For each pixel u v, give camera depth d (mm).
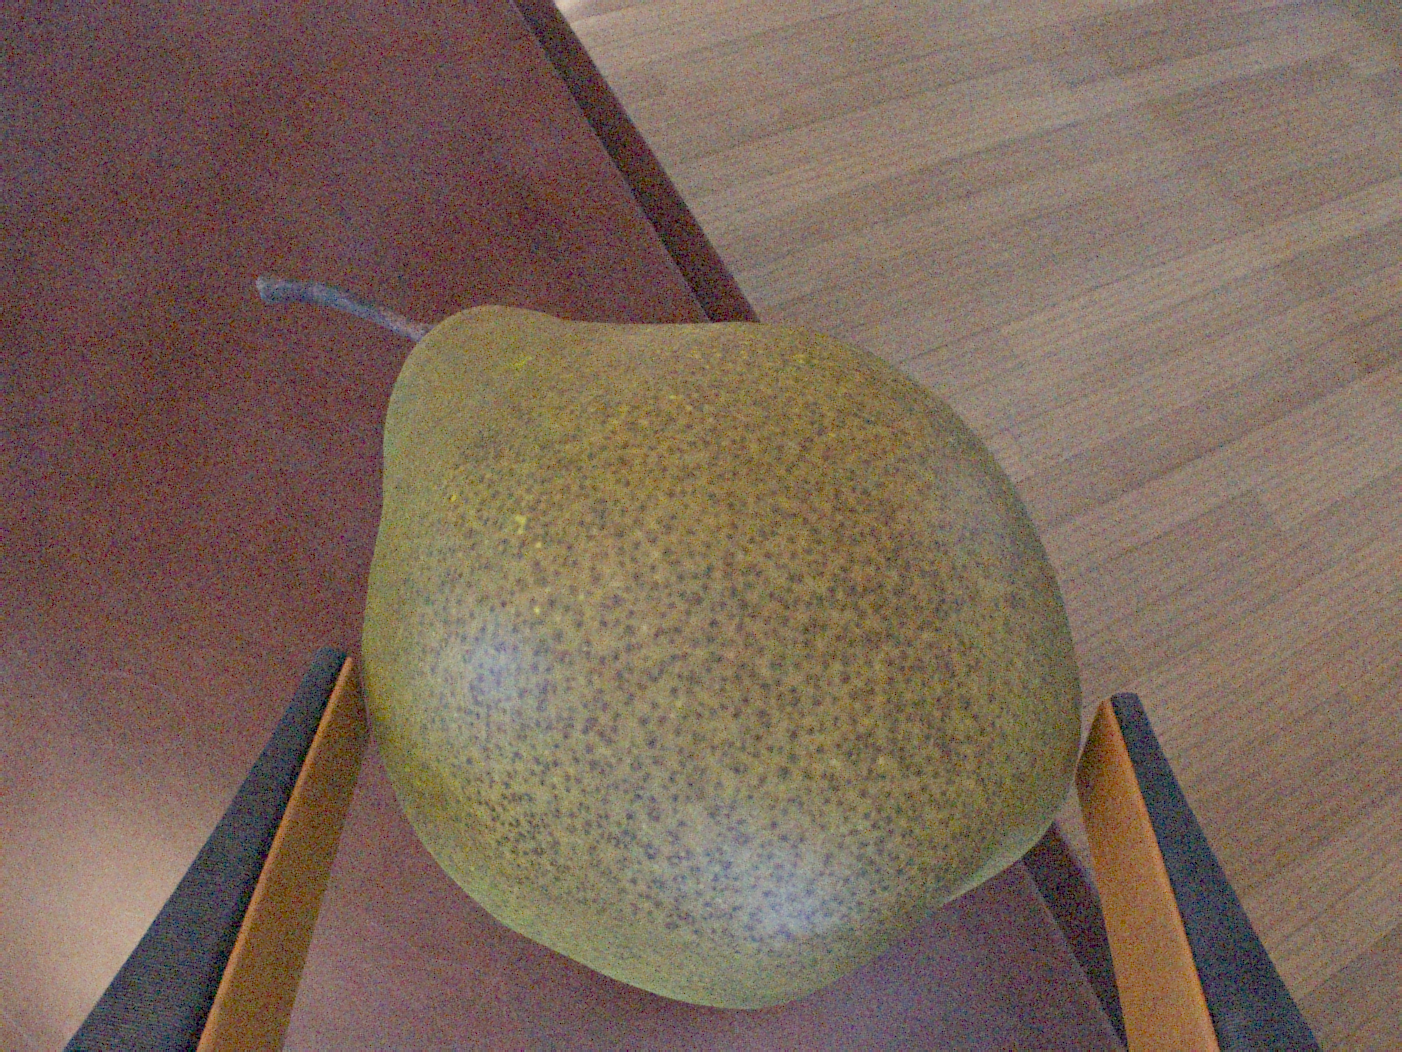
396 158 345
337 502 293
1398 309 1311
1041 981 247
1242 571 1140
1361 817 1026
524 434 118
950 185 1351
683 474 110
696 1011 242
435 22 374
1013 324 1263
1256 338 1274
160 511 290
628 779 105
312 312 319
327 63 364
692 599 105
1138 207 1354
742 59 1434
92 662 271
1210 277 1311
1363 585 1138
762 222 1311
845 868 106
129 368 309
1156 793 117
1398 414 1239
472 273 326
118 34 372
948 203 1337
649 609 105
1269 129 1438
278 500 293
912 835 107
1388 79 1516
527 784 110
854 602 107
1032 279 1293
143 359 310
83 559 283
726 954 112
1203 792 1036
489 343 146
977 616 113
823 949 111
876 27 1475
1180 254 1324
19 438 298
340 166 343
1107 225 1337
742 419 114
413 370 155
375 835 256
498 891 120
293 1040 235
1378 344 1283
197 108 355
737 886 107
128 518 289
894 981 246
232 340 314
